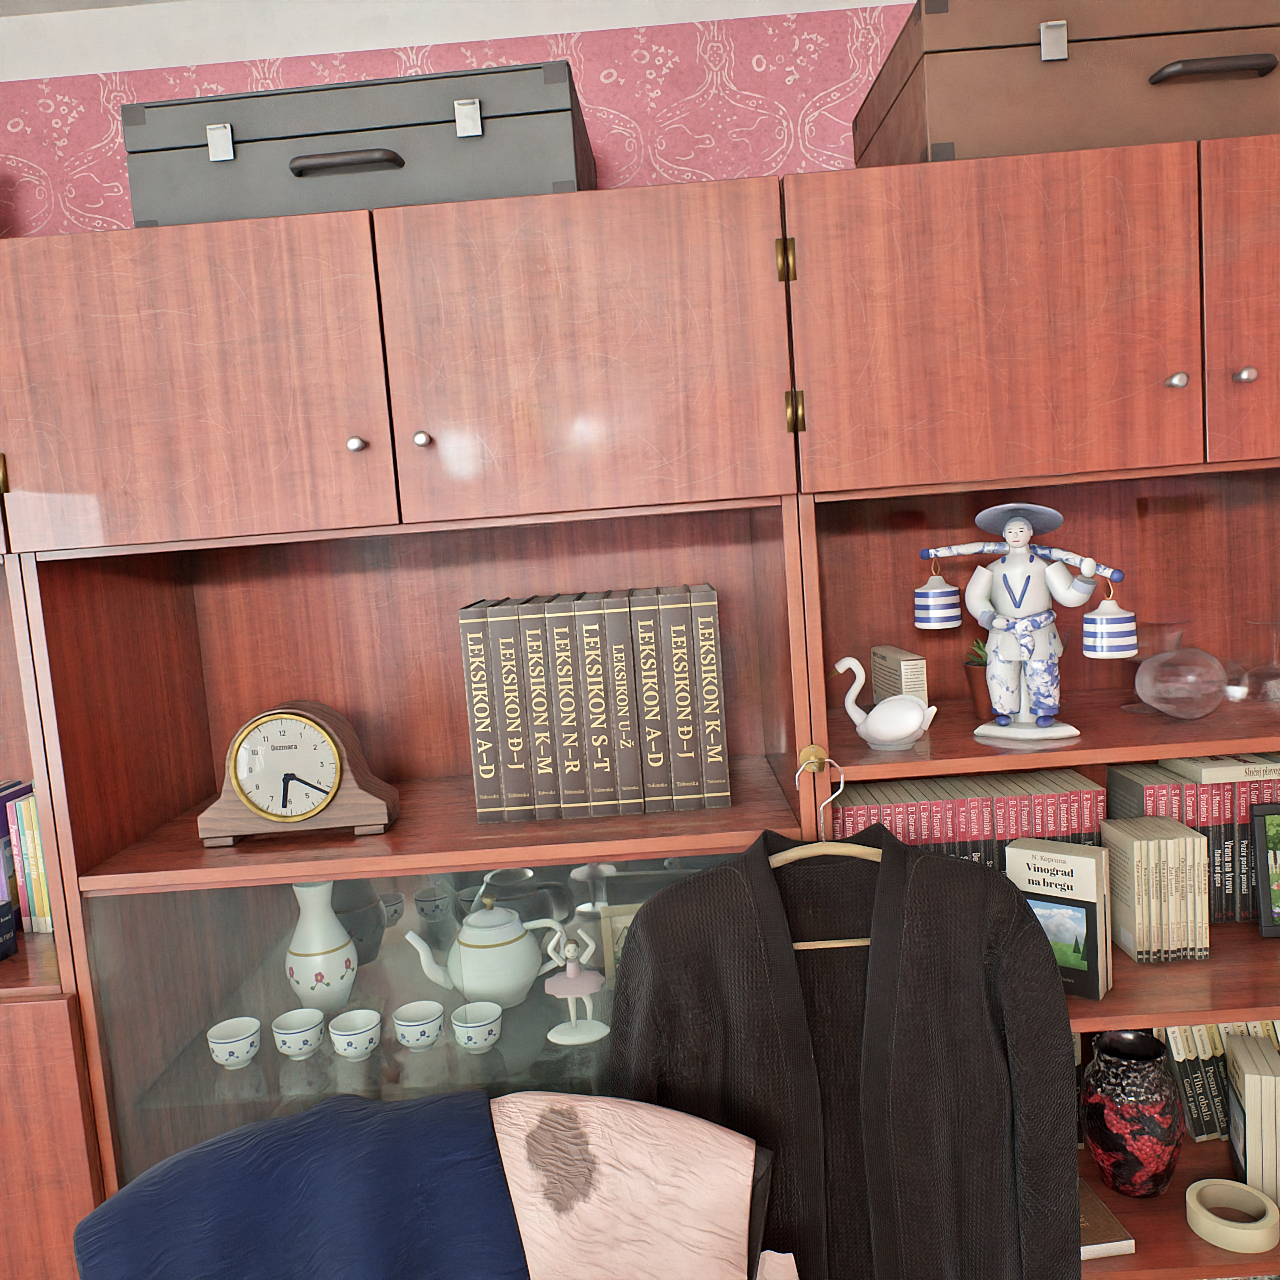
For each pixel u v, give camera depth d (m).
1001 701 1.329
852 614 1.614
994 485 1.193
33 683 1.233
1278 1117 1.378
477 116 1.195
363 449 1.181
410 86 1.204
